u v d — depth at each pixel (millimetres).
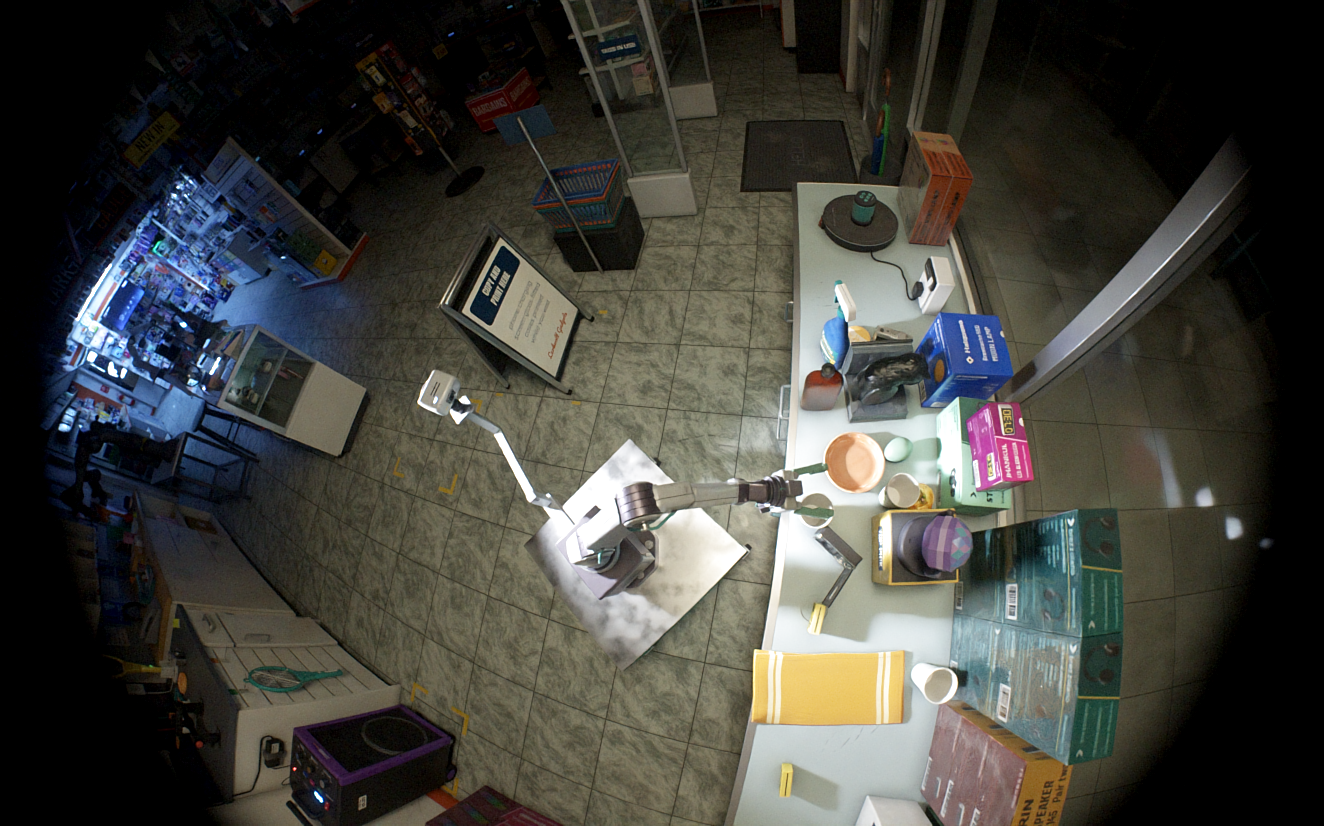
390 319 2595
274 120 3347
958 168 876
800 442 961
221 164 2012
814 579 806
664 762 1053
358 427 2166
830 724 640
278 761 668
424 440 1970
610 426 1731
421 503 1791
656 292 2015
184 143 2348
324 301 3168
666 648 1260
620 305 2035
